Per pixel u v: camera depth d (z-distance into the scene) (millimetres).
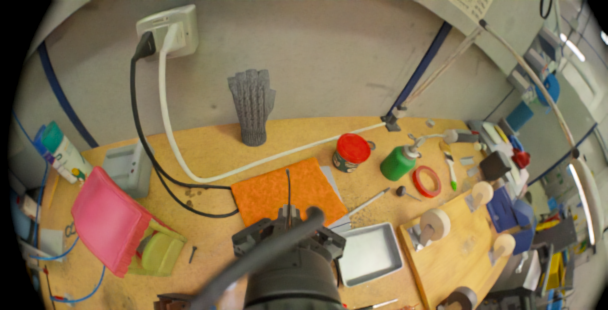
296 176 389
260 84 308
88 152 266
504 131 1099
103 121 253
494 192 507
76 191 200
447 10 259
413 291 317
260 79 305
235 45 289
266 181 363
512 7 209
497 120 1113
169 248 221
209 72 315
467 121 917
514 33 299
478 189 447
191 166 361
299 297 94
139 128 174
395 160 422
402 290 316
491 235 427
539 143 1030
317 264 123
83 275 117
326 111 537
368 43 367
